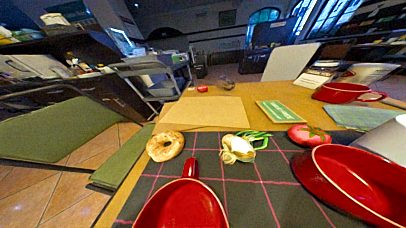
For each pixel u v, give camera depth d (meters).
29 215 0.574
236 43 5.237
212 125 0.249
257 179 0.141
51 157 0.317
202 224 0.105
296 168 0.134
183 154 0.189
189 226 0.105
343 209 0.095
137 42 2.961
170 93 0.913
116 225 0.116
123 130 1.193
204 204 0.119
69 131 0.360
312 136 0.154
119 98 0.883
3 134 0.260
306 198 0.119
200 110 0.319
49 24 0.712
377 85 1.503
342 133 0.192
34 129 0.300
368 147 0.133
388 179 0.105
